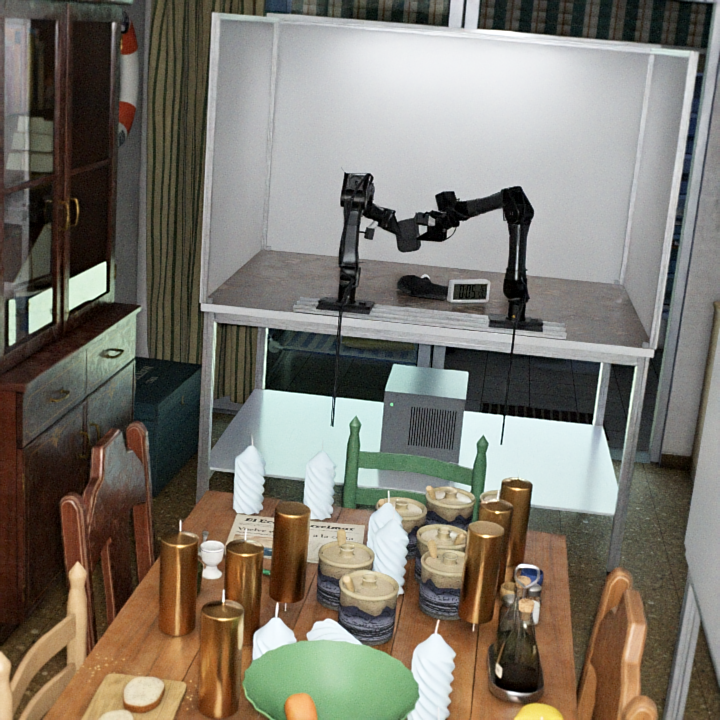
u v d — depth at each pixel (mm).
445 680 1910
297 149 5102
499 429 5061
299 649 1890
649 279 4319
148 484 2655
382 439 4636
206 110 5141
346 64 4986
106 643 2106
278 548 2211
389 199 5111
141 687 1927
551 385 6595
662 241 4100
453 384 4735
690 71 3790
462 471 3013
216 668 1878
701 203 5124
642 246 4599
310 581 2405
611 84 4881
